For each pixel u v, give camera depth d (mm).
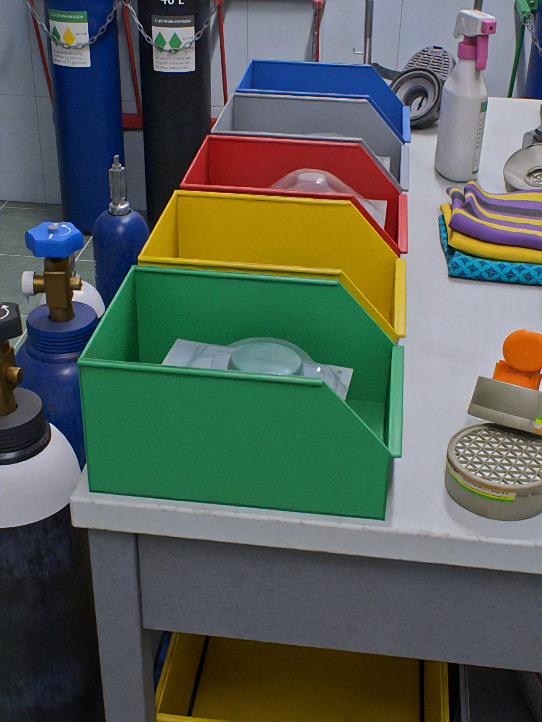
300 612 866
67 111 3257
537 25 3011
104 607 882
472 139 1412
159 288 904
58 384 1107
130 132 3546
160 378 752
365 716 1254
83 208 3419
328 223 1054
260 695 1279
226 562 848
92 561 856
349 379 864
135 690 932
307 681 1300
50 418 1118
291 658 1333
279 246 1074
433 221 1323
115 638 900
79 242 1077
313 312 896
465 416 924
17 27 3409
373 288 1086
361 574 835
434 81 1630
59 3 3084
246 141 1213
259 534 804
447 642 862
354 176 1221
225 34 3331
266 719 1247
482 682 1305
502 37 3223
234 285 893
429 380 978
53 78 3238
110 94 3261
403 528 786
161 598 879
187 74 3156
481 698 1282
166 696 1091
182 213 1068
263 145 1214
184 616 886
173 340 930
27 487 952
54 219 3600
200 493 803
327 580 843
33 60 3460
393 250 1083
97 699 1153
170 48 3105
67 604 1038
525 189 1343
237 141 1215
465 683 1093
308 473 780
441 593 834
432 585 831
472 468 800
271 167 1227
